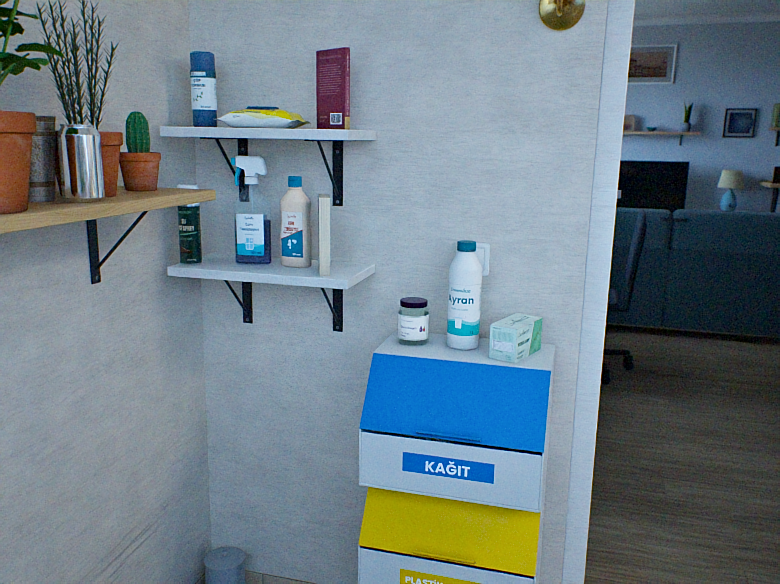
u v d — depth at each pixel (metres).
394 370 1.587
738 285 4.729
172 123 1.759
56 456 1.450
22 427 1.355
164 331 1.792
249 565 2.100
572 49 1.570
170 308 1.810
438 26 1.637
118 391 1.630
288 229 1.710
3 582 1.342
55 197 1.266
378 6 1.664
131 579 1.739
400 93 1.692
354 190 1.773
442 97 1.667
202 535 2.065
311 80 1.744
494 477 1.495
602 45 1.552
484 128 1.656
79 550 1.543
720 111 7.547
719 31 7.398
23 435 1.359
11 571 1.359
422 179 1.720
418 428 1.524
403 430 1.529
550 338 1.717
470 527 1.579
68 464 1.487
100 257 1.534
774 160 7.508
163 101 1.716
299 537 2.032
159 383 1.788
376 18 1.671
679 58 7.547
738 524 2.545
